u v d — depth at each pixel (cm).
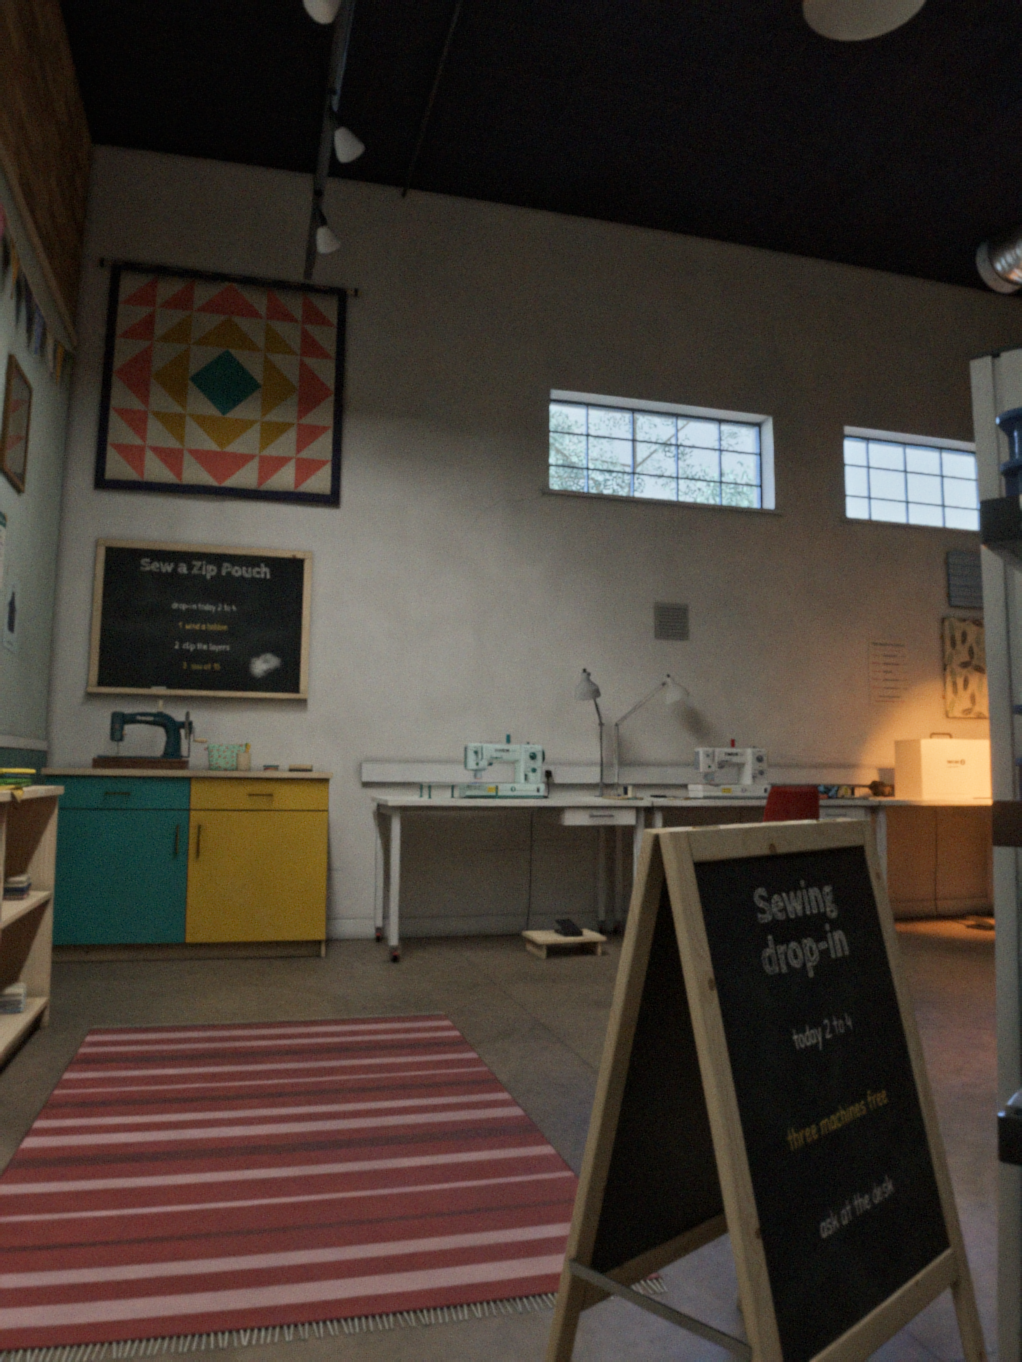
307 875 446.7
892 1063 131.1
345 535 518.1
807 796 443.0
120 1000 353.7
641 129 492.8
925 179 527.8
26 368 396.3
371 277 536.6
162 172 511.9
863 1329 109.4
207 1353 137.0
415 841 511.1
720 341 590.9
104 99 468.7
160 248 507.6
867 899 139.3
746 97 466.1
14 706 403.9
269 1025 322.5
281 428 511.3
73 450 485.9
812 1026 120.8
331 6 250.9
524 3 408.6
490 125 491.4
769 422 597.4
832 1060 121.7
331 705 507.0
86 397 490.1
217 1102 245.3
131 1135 220.7
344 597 514.5
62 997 355.3
